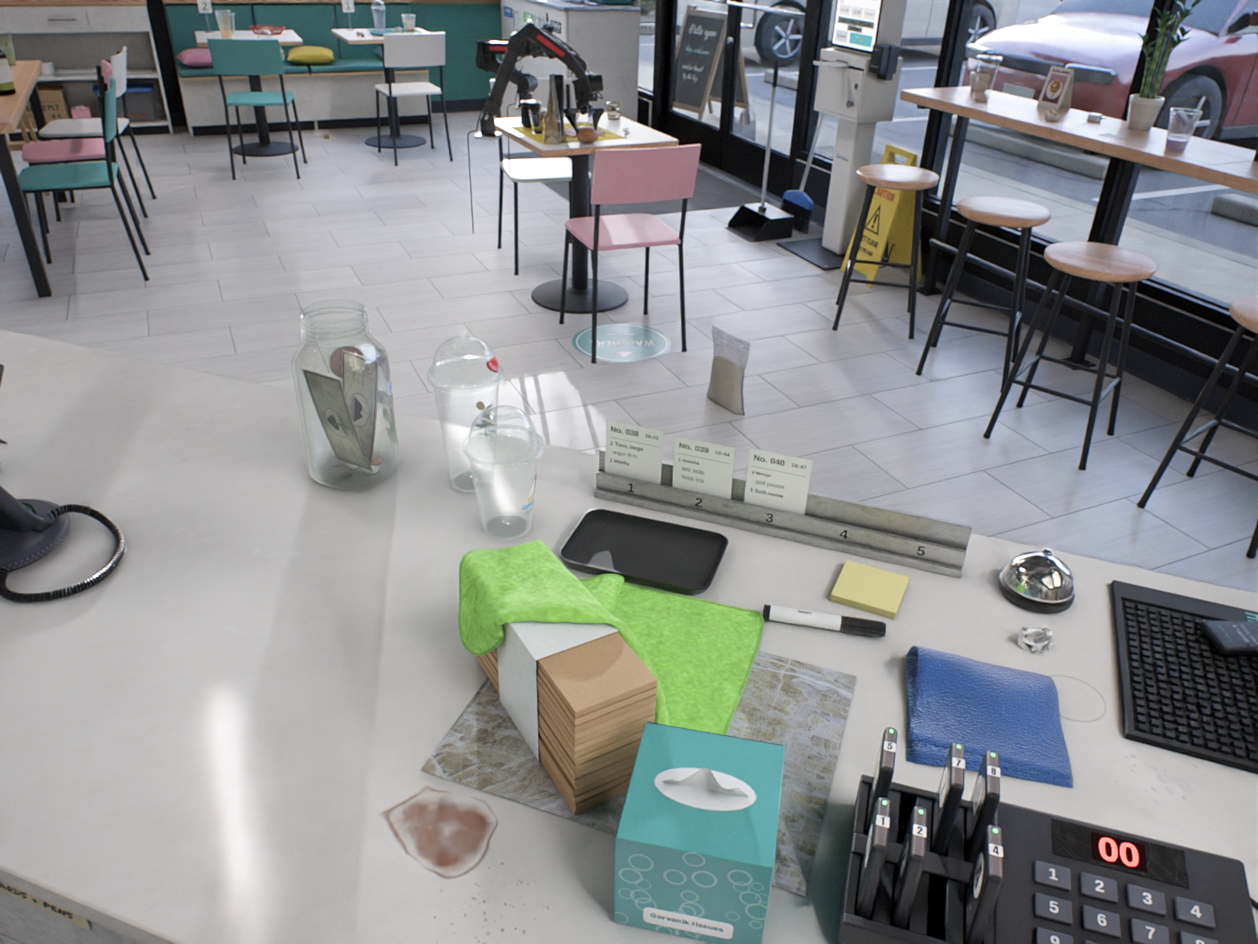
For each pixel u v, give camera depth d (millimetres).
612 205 5742
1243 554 2731
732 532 1218
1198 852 757
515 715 909
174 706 927
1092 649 1042
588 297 4293
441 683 966
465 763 875
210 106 6931
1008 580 1110
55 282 4324
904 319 4253
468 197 5796
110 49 6891
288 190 5805
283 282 4415
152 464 1318
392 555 1152
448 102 8083
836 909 760
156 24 6956
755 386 3601
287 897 754
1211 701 970
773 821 702
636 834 690
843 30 4556
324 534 1186
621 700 789
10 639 1002
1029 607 1092
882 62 4315
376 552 1156
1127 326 3124
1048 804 857
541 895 762
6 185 3905
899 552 1166
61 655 984
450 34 7837
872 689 978
